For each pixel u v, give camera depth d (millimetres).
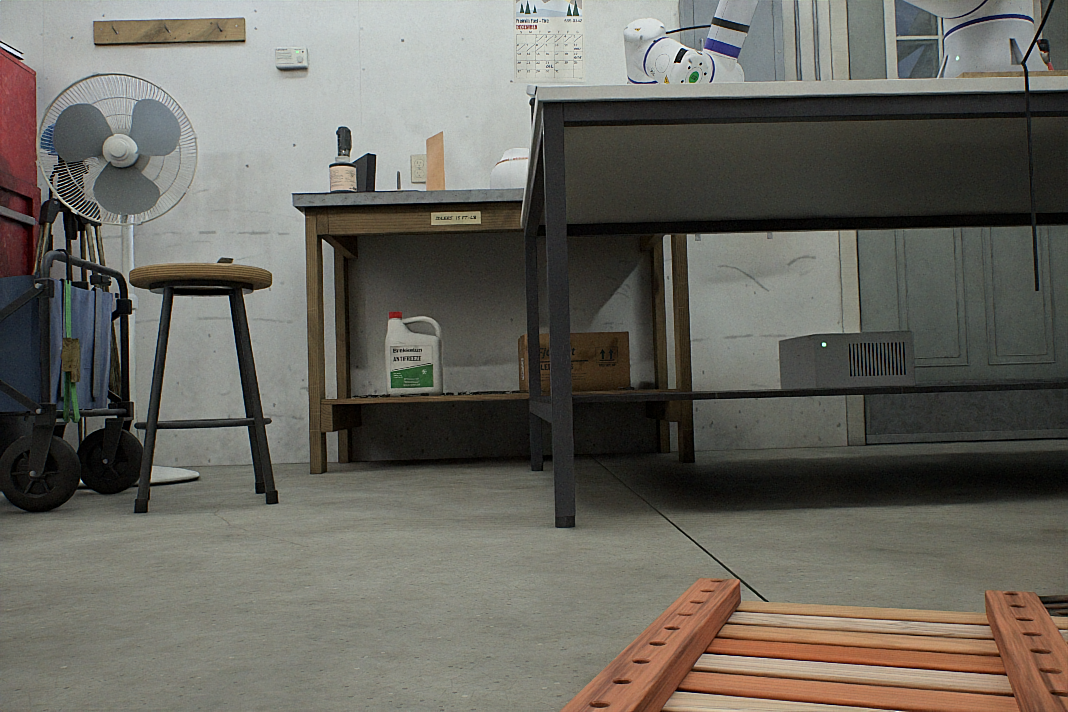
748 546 1429
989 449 3274
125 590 1232
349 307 3669
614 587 1160
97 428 3637
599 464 3120
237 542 1624
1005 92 1736
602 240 3694
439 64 3712
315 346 3077
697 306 3689
